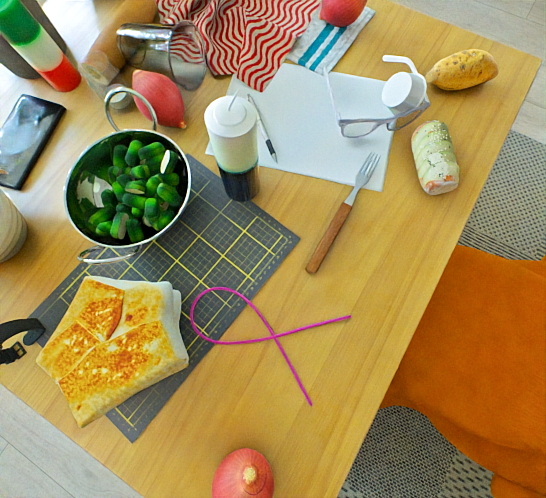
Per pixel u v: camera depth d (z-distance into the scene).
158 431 0.358
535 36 1.388
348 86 0.470
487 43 0.480
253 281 0.395
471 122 0.445
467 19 1.429
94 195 0.413
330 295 0.390
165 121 0.432
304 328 0.377
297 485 0.338
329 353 0.372
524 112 1.290
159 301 0.331
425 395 0.604
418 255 0.398
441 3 1.461
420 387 0.610
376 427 1.006
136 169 0.390
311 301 0.389
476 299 0.646
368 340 0.374
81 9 0.536
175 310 0.367
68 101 0.486
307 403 0.359
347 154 0.440
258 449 0.349
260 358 0.374
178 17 0.488
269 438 0.351
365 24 0.497
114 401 0.300
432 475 0.965
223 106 0.292
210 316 0.386
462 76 0.425
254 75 0.477
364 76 0.474
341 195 0.425
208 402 0.364
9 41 0.401
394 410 1.017
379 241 0.405
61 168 0.455
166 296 0.339
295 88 0.473
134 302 0.329
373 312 0.382
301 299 0.390
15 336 0.394
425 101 0.412
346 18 0.458
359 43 0.491
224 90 0.479
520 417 0.575
